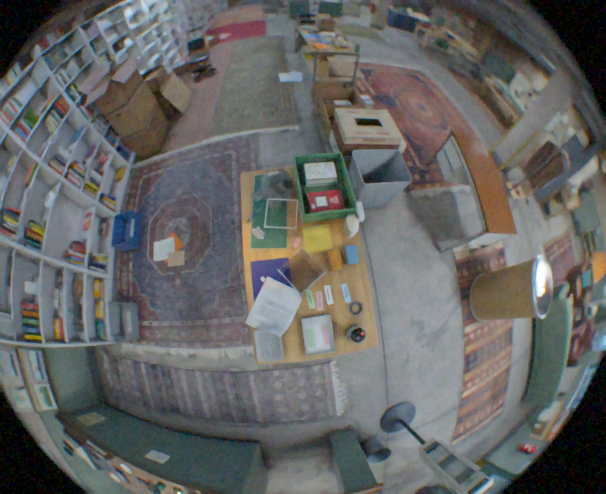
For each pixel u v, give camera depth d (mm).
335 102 2283
